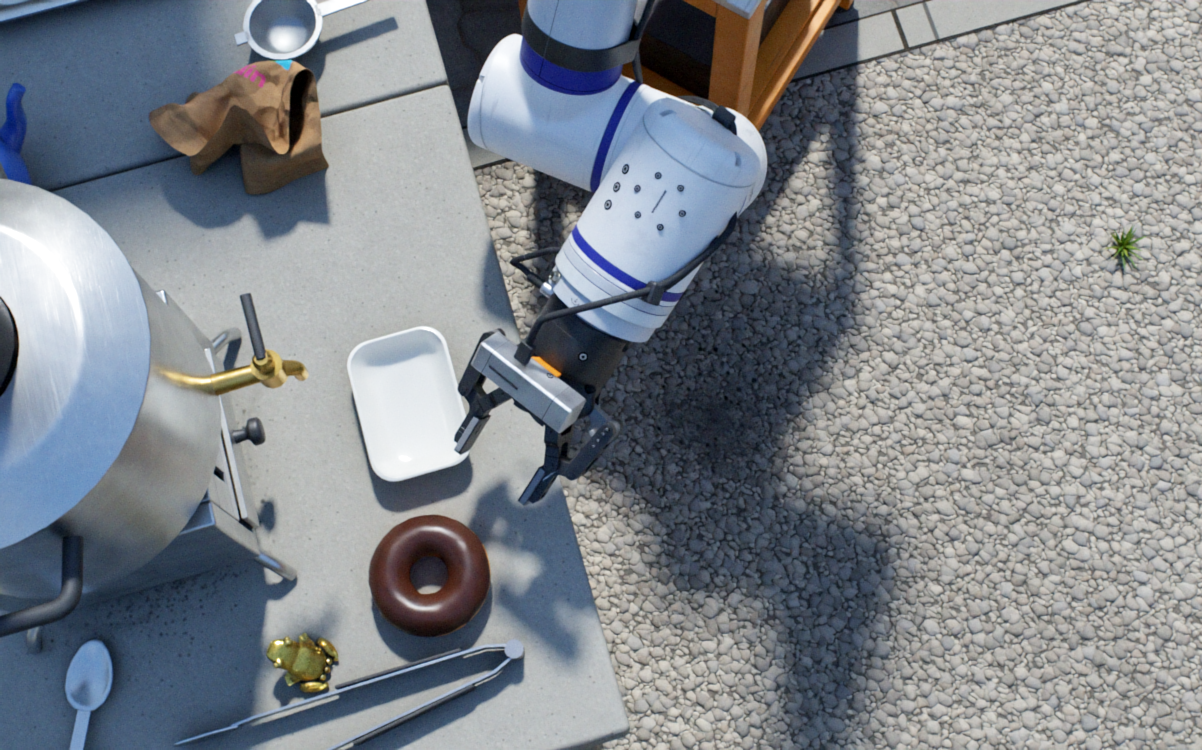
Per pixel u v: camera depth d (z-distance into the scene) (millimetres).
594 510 2141
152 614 1397
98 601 1356
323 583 1400
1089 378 2171
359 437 1434
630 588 2112
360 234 1485
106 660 1381
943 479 2140
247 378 1217
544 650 1380
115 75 1535
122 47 1543
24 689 1383
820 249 2230
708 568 2116
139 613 1397
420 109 1517
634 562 2121
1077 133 2266
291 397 1446
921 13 2319
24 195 1064
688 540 2127
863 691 2069
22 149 1517
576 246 1242
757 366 2188
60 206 1063
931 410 2165
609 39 1273
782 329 2201
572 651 1379
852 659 2080
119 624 1395
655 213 1204
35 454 1003
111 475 1035
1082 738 2047
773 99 2140
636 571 2118
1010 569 2106
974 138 2268
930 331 2194
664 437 2165
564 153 1337
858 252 2227
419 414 1433
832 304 2208
